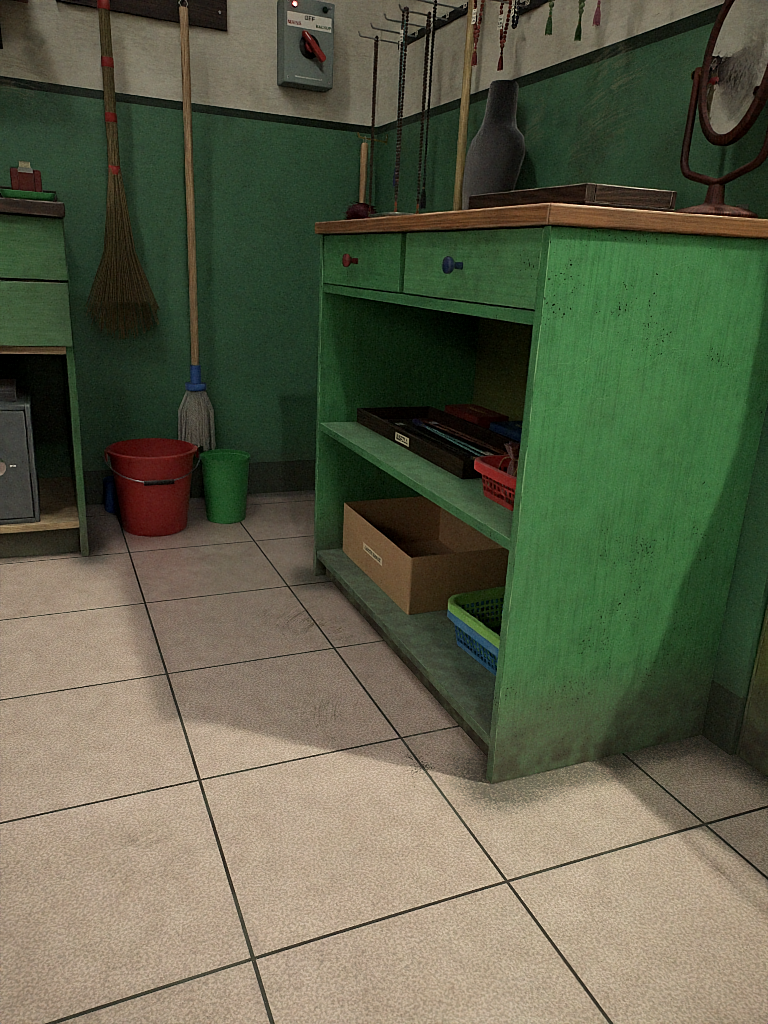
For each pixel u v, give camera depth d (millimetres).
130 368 2395
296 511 2505
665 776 1272
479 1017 853
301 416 2654
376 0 2361
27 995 856
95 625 1681
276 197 2413
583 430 1092
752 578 1265
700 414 1166
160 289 2362
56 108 2130
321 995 868
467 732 1351
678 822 1168
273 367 2566
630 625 1242
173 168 2280
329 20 2257
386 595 1731
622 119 1463
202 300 2417
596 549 1167
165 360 2428
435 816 1151
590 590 1187
